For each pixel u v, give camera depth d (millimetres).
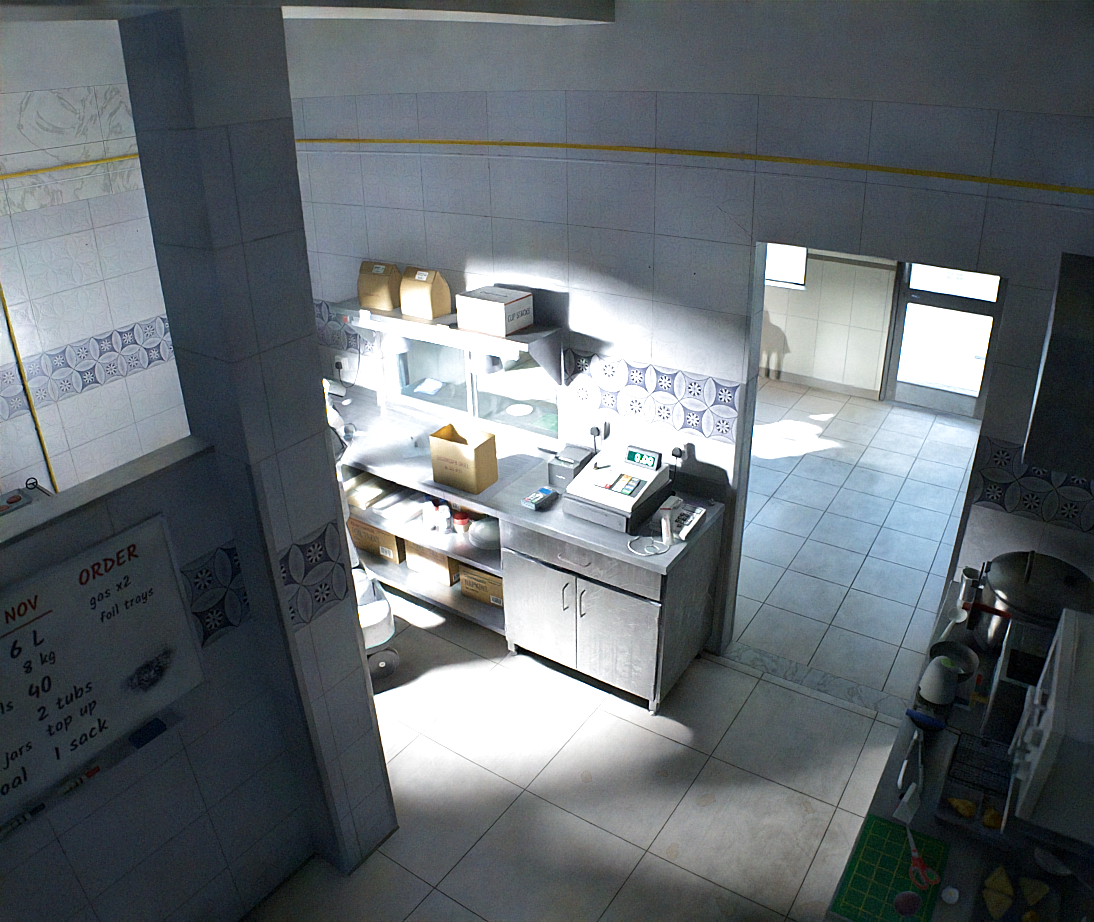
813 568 4811
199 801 2494
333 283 4789
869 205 2923
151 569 2178
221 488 2347
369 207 4397
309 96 4357
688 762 3474
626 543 3477
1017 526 3010
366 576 3924
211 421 2249
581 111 3465
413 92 3941
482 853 3061
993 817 2046
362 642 2762
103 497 2016
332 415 3502
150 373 4790
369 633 3860
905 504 5463
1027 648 2320
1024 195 2594
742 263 3306
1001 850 1998
